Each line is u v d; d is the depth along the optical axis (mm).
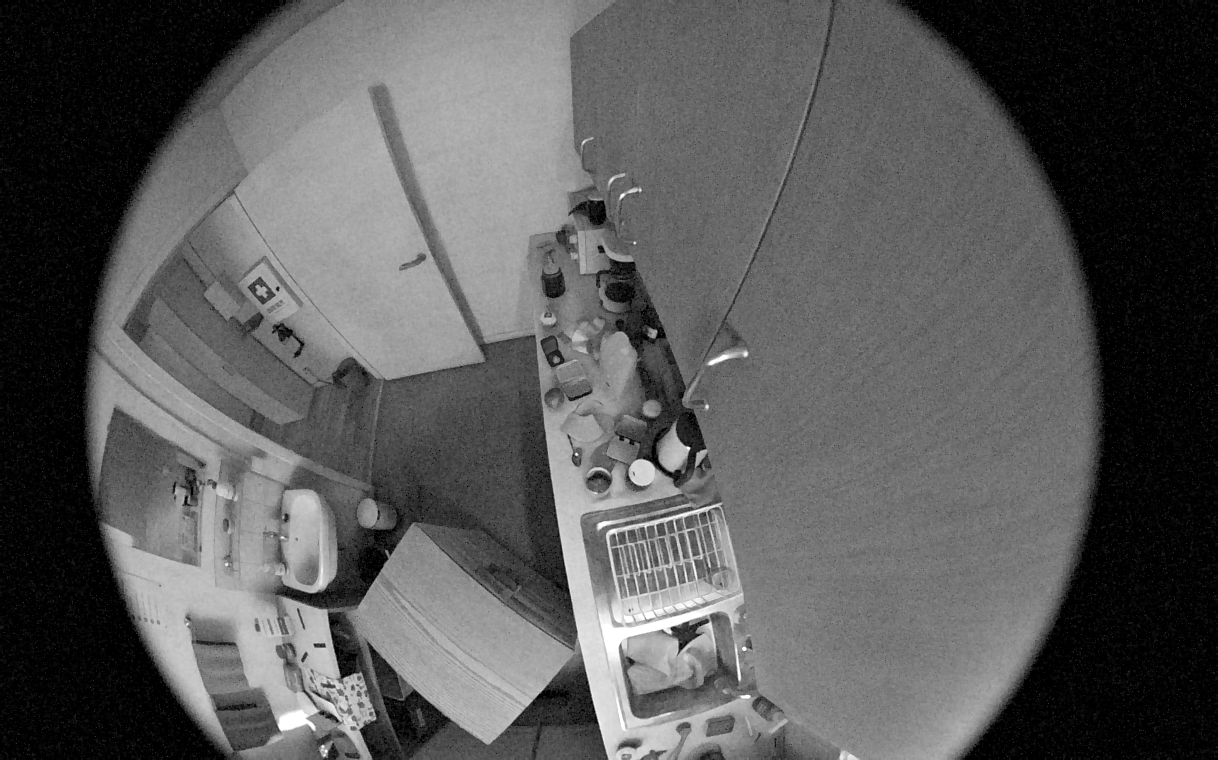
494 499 1736
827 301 152
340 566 1142
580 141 876
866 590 120
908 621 74
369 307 1429
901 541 99
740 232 227
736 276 257
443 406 2030
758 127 141
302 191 635
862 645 106
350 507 1410
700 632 793
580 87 630
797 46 53
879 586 109
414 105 648
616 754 450
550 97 804
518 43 519
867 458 135
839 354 152
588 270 1289
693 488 868
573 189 1291
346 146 581
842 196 106
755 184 180
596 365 1088
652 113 293
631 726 525
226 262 673
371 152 666
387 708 821
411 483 1764
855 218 104
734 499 337
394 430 1941
